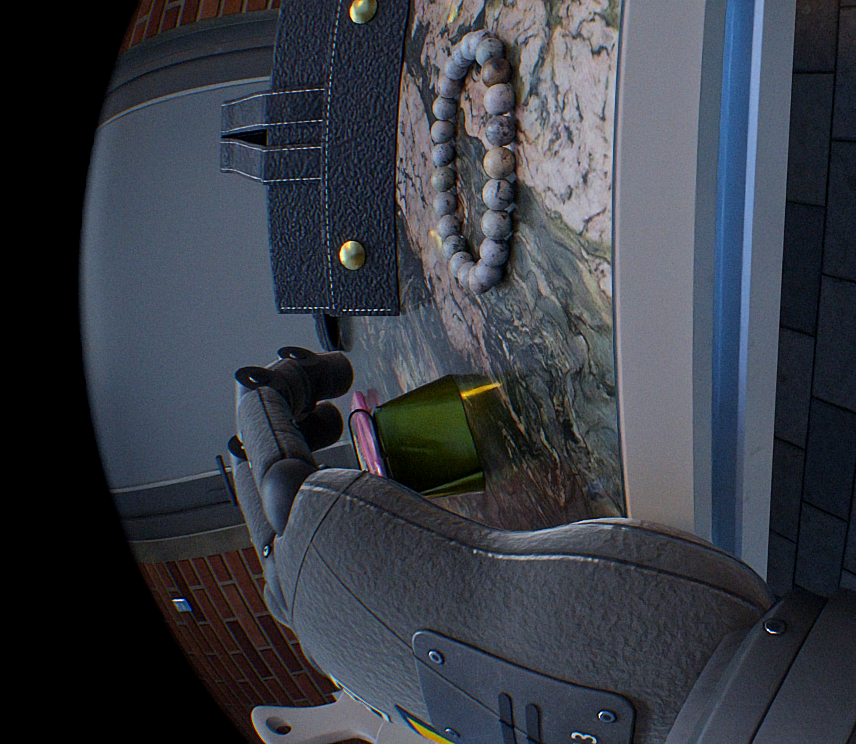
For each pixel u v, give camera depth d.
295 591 0.073
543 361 0.137
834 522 1.067
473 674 0.074
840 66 0.921
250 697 0.640
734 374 0.163
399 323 0.246
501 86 0.127
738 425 0.166
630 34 0.103
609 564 0.086
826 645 0.079
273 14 0.727
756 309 0.161
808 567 1.129
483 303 0.160
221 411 0.827
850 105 0.921
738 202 0.153
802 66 0.969
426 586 0.077
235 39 0.695
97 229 0.436
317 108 0.195
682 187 0.121
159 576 0.477
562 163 0.119
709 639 0.083
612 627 0.079
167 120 0.610
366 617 0.073
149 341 0.641
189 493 0.716
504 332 0.152
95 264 0.439
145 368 0.628
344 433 0.646
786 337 1.078
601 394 0.121
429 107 0.181
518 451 0.160
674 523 0.137
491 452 0.178
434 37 0.175
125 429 0.540
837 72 0.927
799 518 1.132
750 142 0.149
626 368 0.118
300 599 0.073
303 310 0.220
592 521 0.096
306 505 0.077
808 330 1.042
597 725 0.075
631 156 0.110
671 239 0.121
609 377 0.118
